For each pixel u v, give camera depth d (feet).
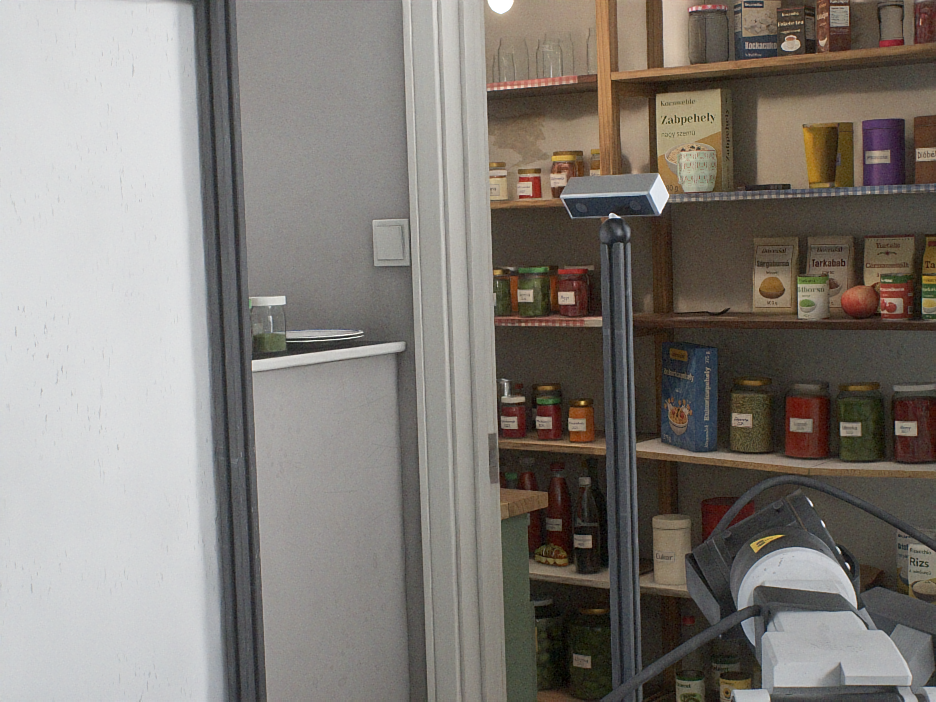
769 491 14.742
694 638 2.526
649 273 15.265
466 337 9.299
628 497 4.781
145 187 5.542
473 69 9.237
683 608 15.354
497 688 9.611
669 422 14.597
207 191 5.715
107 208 5.420
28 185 5.159
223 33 5.645
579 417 14.801
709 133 14.331
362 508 9.210
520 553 10.955
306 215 9.753
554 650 15.500
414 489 9.453
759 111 14.490
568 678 15.868
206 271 5.787
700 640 2.523
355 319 9.602
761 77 14.452
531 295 14.939
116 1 5.433
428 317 9.237
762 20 13.907
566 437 15.255
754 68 13.488
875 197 13.940
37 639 5.239
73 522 5.311
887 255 13.595
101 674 5.419
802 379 14.466
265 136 9.888
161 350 5.609
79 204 5.305
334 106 9.559
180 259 5.677
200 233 5.758
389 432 9.390
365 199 9.483
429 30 9.067
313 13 9.592
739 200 14.673
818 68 13.705
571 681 15.243
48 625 5.259
